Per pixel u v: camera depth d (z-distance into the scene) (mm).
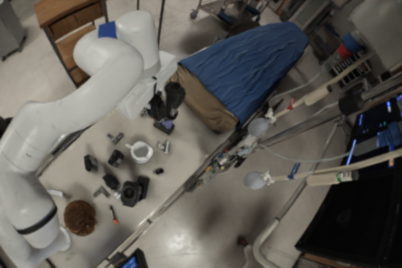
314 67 2886
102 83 169
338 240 394
